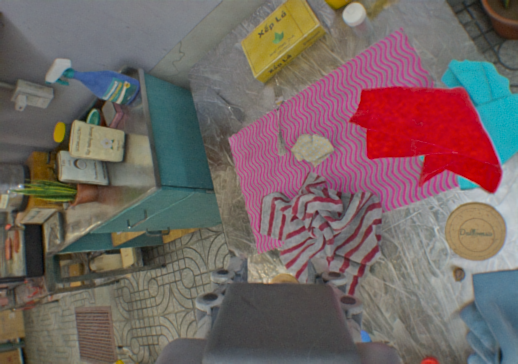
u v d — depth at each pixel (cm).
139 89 98.3
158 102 102.9
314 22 62.0
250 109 75.8
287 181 67.1
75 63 92.7
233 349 5.6
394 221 52.8
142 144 93.9
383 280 52.9
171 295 200.0
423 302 48.5
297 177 65.6
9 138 117.8
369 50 58.2
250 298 7.7
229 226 76.5
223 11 90.2
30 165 126.6
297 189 65.4
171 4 82.8
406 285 50.5
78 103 111.5
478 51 46.3
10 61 82.8
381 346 8.6
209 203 119.2
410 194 51.5
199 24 92.6
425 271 48.9
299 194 58.9
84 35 83.7
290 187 66.5
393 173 53.6
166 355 8.5
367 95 56.5
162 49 98.4
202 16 90.0
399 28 54.9
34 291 156.7
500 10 86.5
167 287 203.3
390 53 55.6
